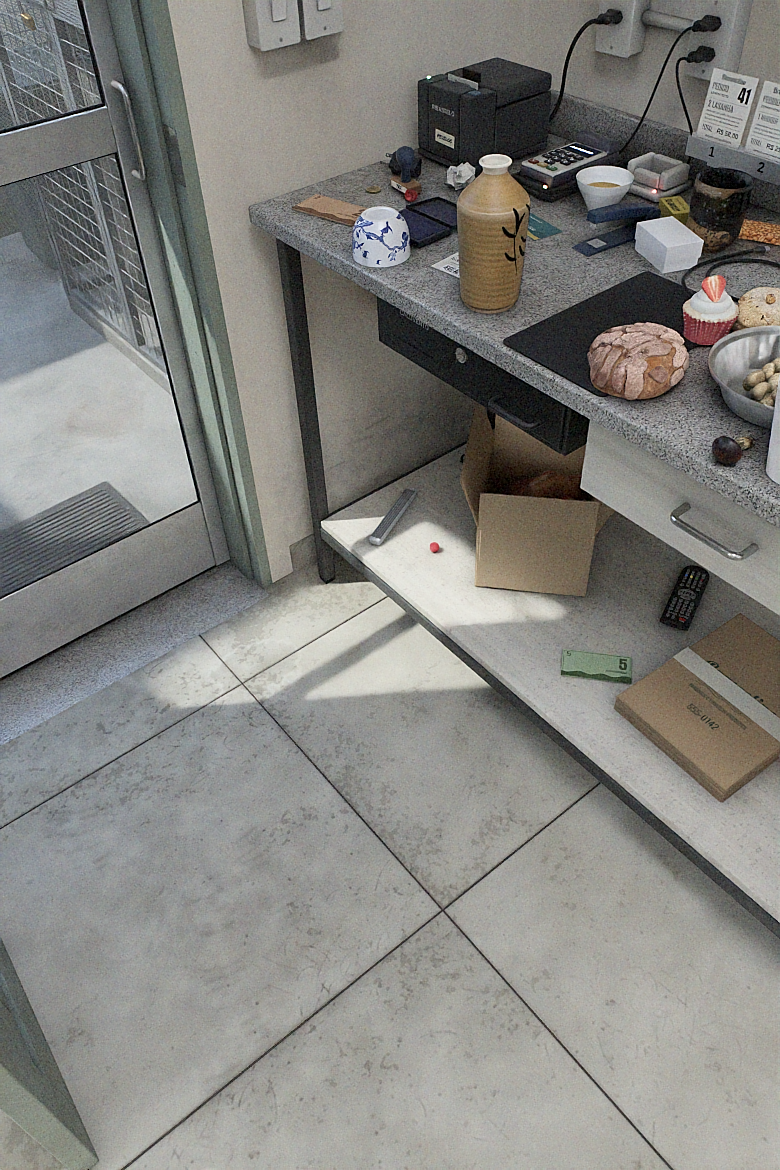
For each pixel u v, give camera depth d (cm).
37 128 143.1
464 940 154.9
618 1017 145.2
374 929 156.9
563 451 124.6
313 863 166.1
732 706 158.1
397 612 209.6
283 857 167.2
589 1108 136.2
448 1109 136.9
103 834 172.1
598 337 112.2
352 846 168.2
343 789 176.9
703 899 158.4
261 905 160.9
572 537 172.0
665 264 130.8
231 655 202.4
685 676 163.1
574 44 155.2
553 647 174.1
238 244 162.2
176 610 212.4
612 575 187.1
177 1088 140.5
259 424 188.3
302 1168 132.3
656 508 114.3
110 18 140.7
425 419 220.7
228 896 162.3
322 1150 133.8
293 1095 139.1
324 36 151.2
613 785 155.2
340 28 147.4
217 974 152.6
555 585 181.6
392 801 174.6
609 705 163.9
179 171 148.8
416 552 194.4
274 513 205.5
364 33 155.4
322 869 165.2
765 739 153.0
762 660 165.0
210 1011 148.4
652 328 110.9
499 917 157.6
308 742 185.0
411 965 152.3
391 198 154.4
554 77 176.7
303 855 167.3
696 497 108.0
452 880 162.7
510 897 160.0
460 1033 144.4
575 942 153.9
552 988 148.8
